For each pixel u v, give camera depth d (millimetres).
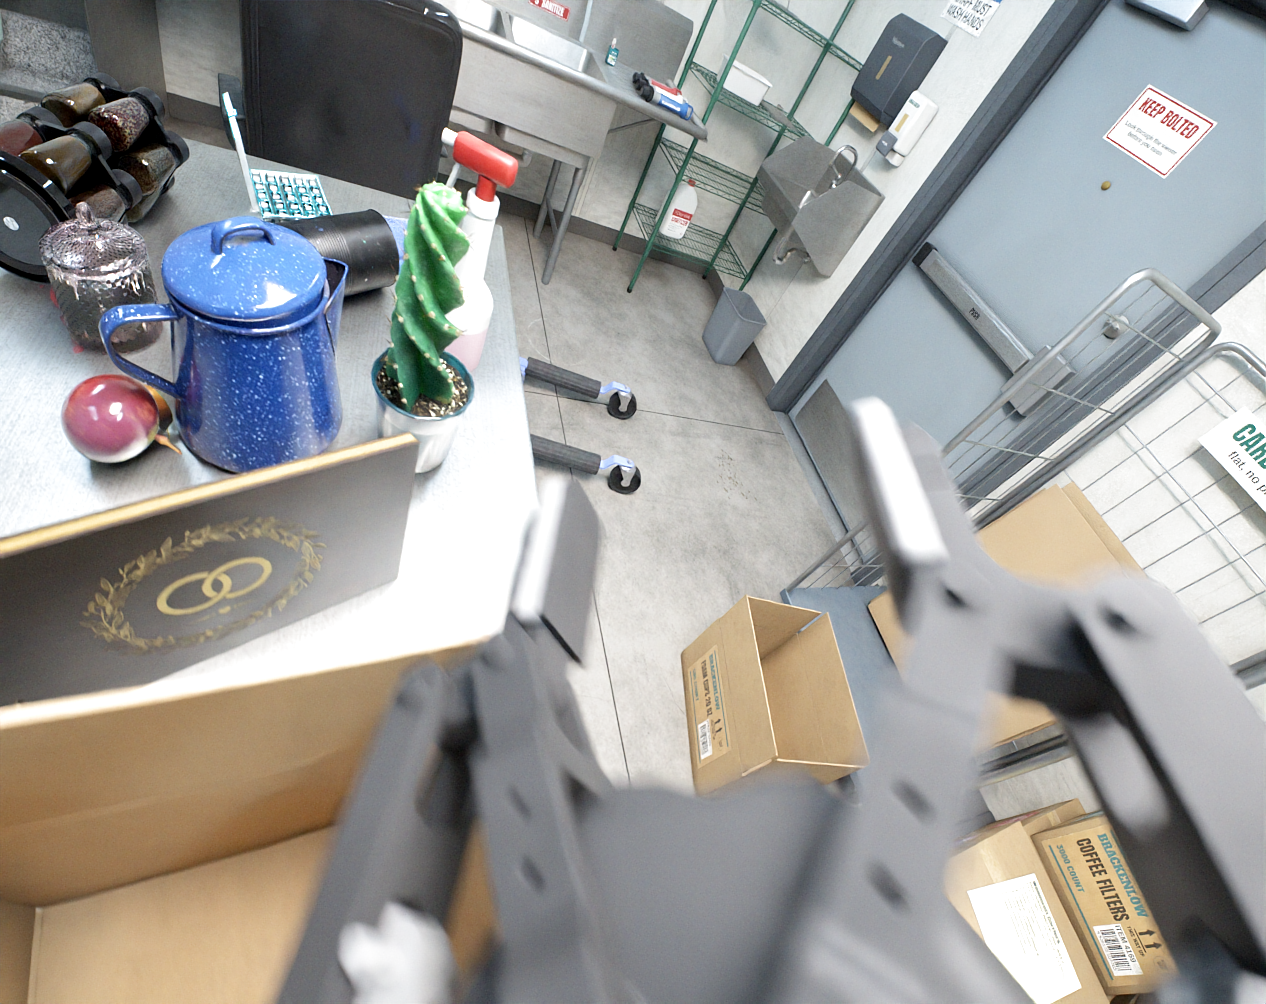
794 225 2303
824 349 2613
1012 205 1898
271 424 503
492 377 774
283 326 451
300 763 254
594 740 1427
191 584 350
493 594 572
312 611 476
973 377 1998
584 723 108
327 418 562
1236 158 1332
